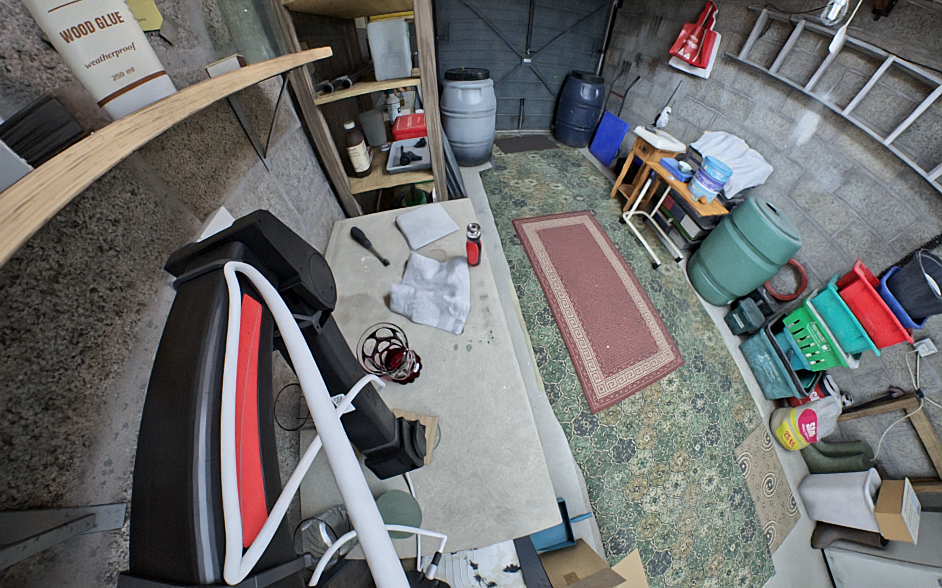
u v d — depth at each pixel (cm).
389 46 48.2
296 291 14.3
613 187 208.0
